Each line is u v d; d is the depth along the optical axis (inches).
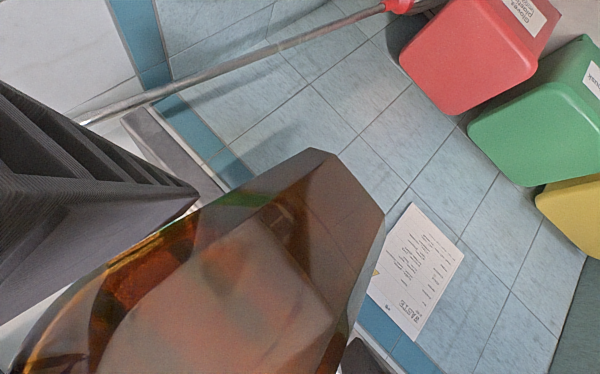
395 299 24.97
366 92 31.90
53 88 16.02
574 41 29.75
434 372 24.47
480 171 33.22
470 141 34.33
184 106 25.30
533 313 29.32
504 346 27.18
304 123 28.34
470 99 28.93
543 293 30.43
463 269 28.47
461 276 28.16
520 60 23.80
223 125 25.81
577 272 32.76
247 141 26.01
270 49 23.46
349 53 33.07
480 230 30.58
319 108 29.41
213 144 25.00
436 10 37.95
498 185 33.36
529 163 29.04
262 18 26.50
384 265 25.64
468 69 27.16
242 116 26.62
